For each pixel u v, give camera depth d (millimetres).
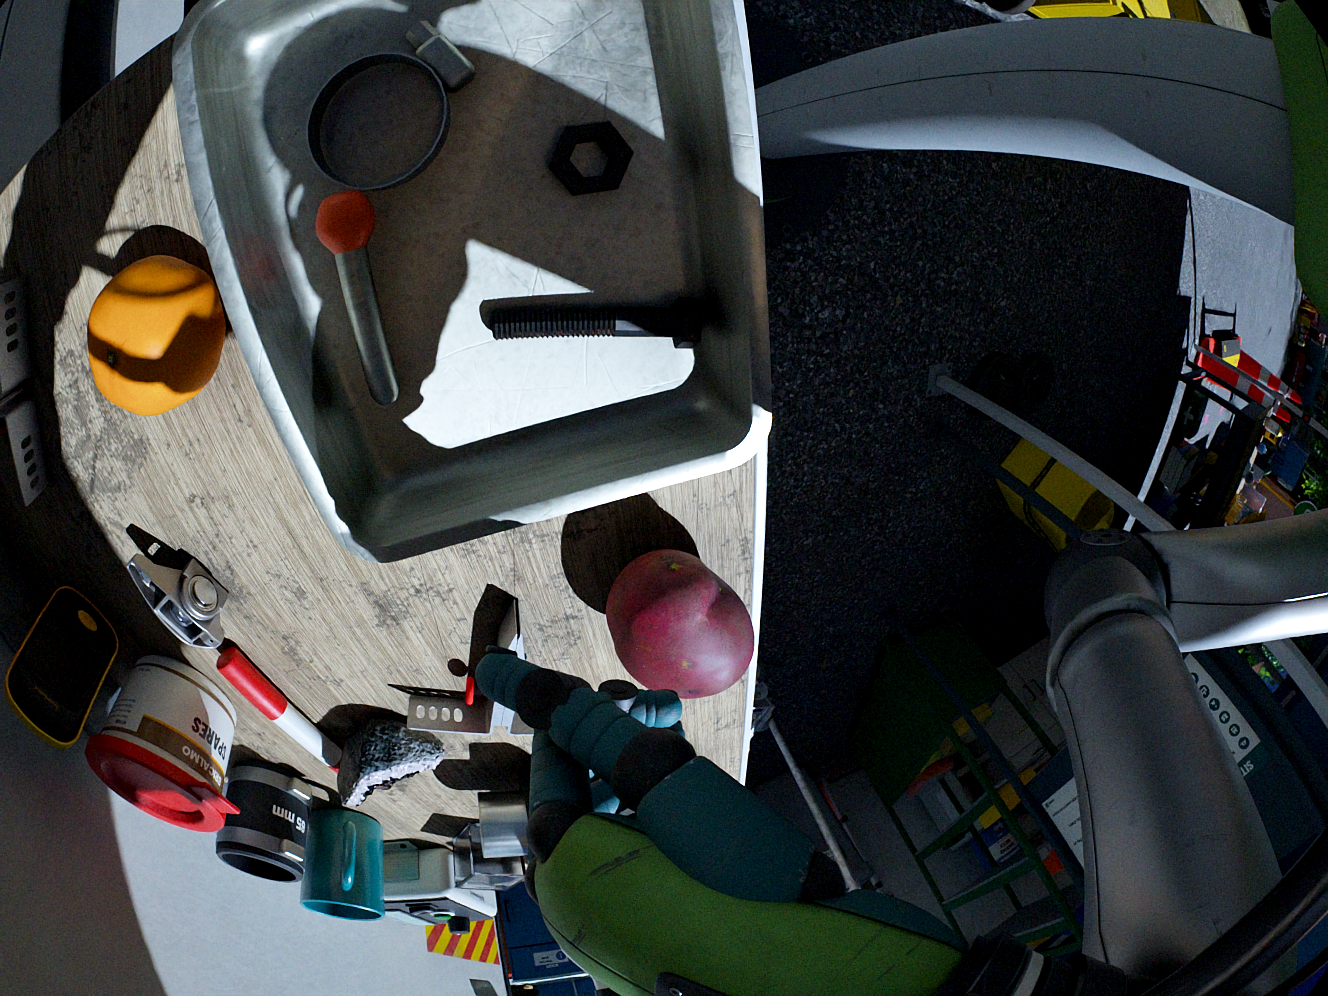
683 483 239
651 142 148
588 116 137
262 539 191
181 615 175
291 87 97
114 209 89
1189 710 85
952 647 1999
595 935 79
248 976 186
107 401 127
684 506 247
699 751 405
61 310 95
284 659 233
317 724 270
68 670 132
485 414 191
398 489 194
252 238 111
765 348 172
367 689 263
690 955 68
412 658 257
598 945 79
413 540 177
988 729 2520
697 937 70
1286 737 295
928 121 369
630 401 205
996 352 1346
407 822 374
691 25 110
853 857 2157
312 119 102
